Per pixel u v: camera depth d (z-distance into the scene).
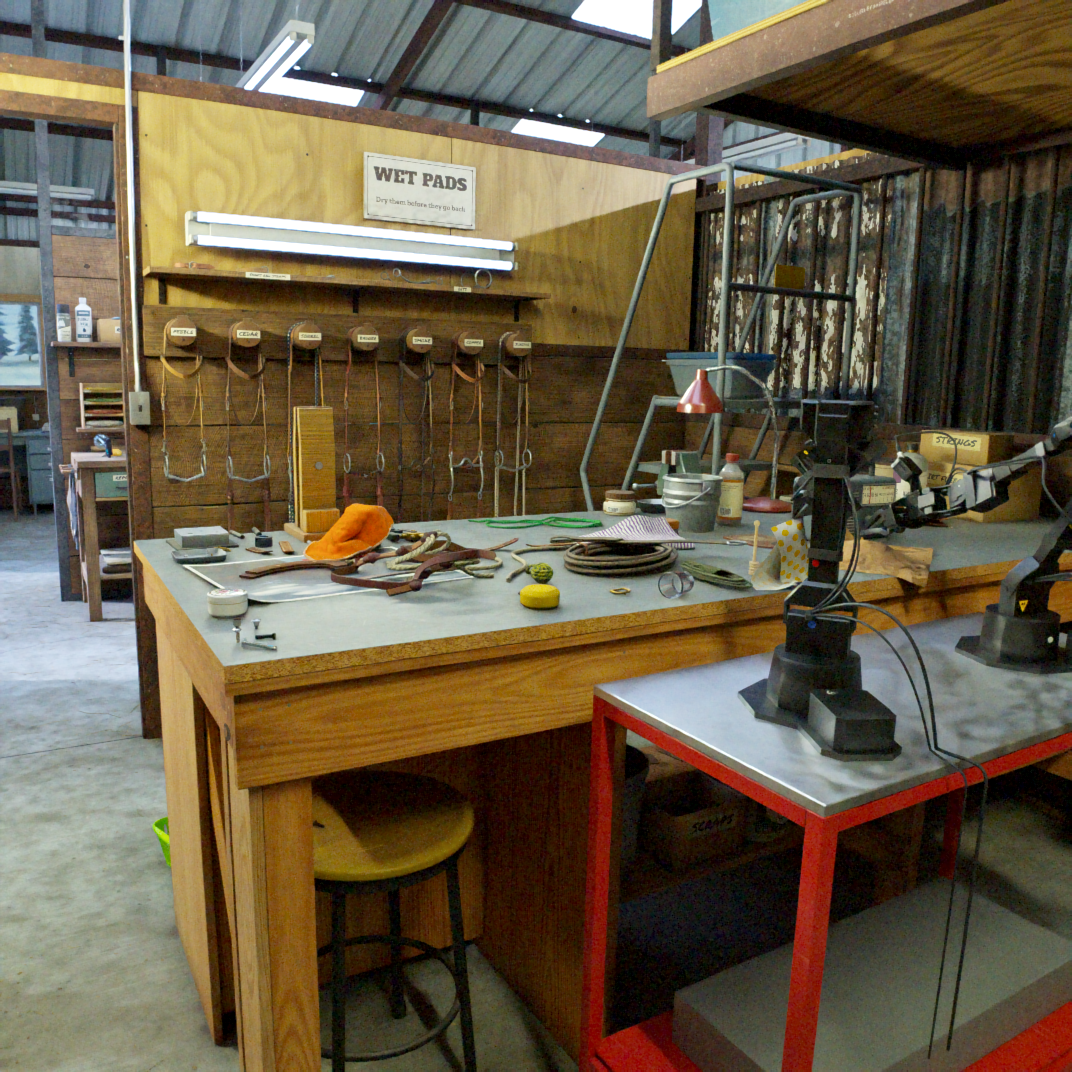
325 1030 1.841
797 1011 1.082
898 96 2.423
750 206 3.941
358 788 1.703
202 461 3.177
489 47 7.136
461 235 3.577
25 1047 1.749
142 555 1.900
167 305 3.081
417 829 1.555
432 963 2.071
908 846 2.099
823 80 2.321
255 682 1.213
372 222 3.391
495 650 1.394
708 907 2.322
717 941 2.178
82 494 4.656
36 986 1.931
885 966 1.584
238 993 1.468
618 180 3.895
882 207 3.264
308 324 3.201
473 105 7.716
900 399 3.330
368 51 6.976
